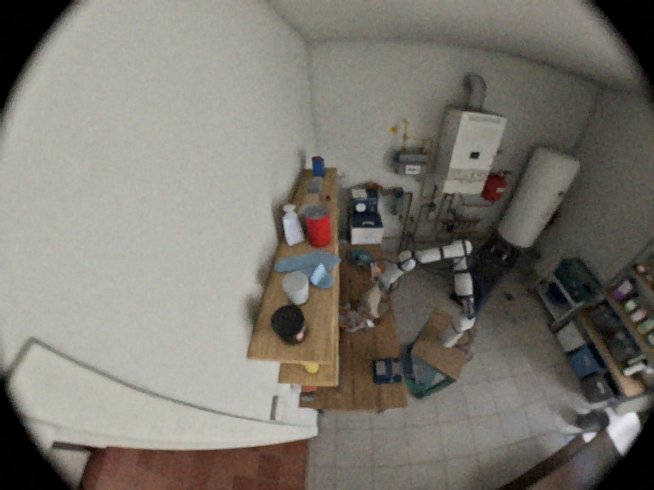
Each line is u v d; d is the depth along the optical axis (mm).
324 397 1013
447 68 1439
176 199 288
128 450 1203
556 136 1677
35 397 78
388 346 1205
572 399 1299
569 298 1660
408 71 1495
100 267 167
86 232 152
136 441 163
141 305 218
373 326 1312
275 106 755
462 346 1202
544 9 376
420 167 1953
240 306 491
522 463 1061
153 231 244
